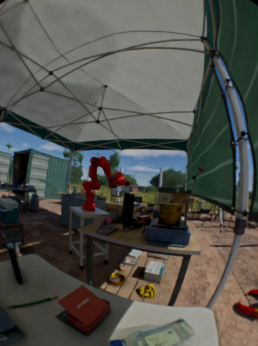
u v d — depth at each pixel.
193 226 3.864
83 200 2.613
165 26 0.526
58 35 0.696
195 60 0.764
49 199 6.276
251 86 0.226
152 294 0.767
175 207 0.758
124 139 3.077
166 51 0.817
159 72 1.168
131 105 2.309
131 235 0.802
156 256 1.499
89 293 0.246
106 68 1.430
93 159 1.587
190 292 0.939
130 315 0.225
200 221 4.590
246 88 0.265
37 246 1.561
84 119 2.790
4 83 1.022
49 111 2.118
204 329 0.124
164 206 0.787
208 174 0.893
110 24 0.643
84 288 0.255
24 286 0.224
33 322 0.106
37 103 1.787
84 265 1.425
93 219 1.930
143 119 2.501
